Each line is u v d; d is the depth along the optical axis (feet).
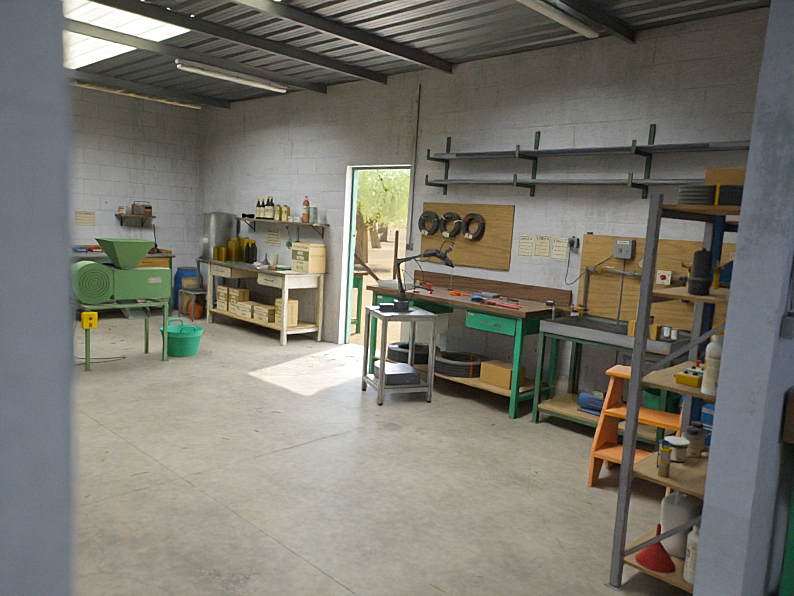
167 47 19.661
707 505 7.494
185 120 30.349
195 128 30.763
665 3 14.093
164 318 20.213
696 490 8.383
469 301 17.217
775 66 6.786
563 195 17.550
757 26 14.121
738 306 7.142
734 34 14.437
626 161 16.275
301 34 17.759
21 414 1.565
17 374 1.546
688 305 15.234
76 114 26.892
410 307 18.299
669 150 15.090
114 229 28.620
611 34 16.377
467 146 19.756
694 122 15.102
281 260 26.907
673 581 8.586
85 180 27.476
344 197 23.891
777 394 7.395
